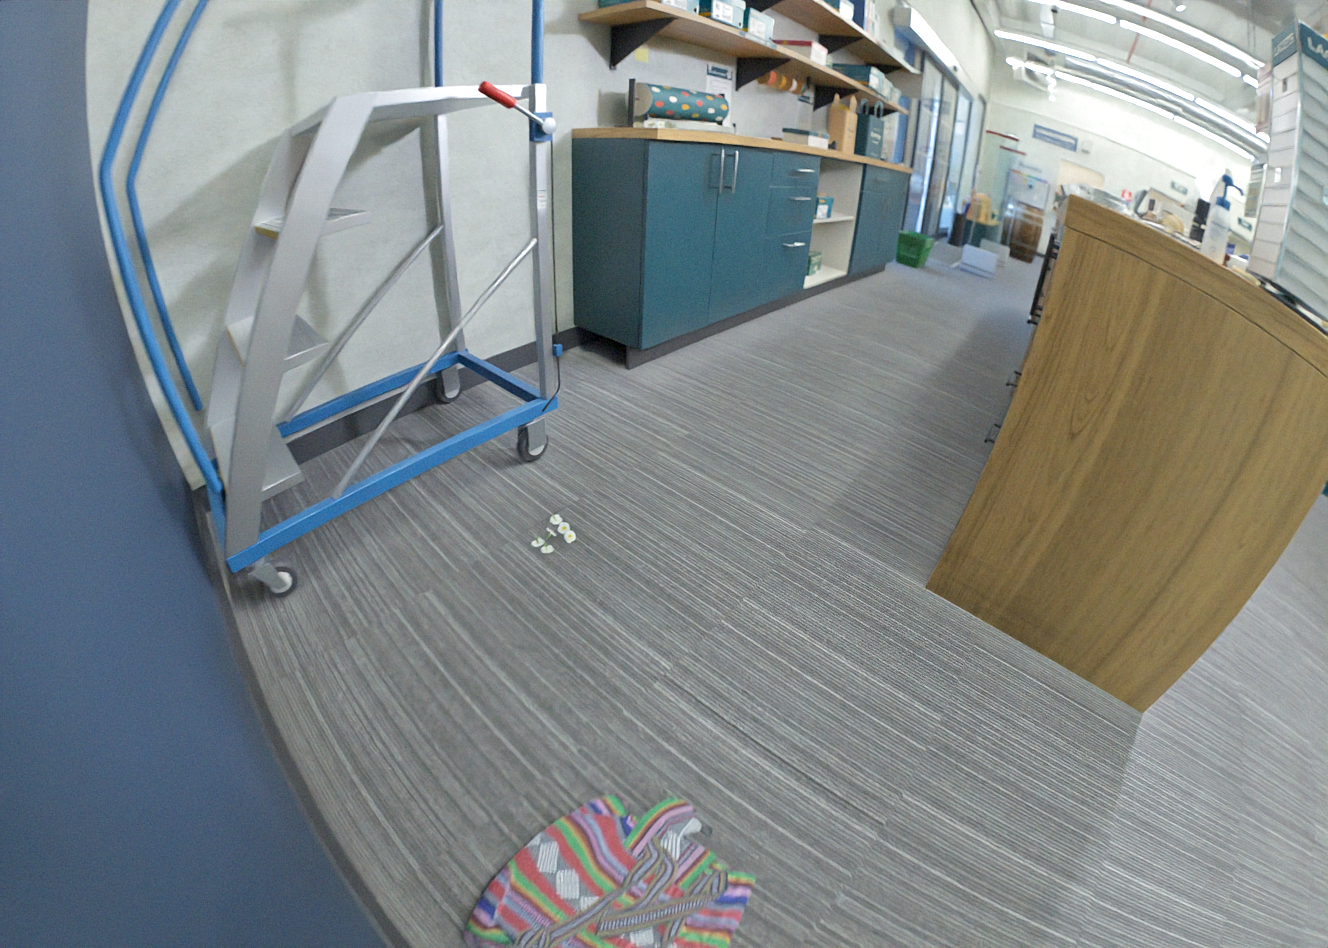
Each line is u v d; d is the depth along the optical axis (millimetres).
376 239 1320
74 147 432
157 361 622
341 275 1290
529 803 718
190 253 913
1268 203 341
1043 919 449
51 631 197
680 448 1553
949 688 882
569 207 1789
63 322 392
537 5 811
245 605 975
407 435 1574
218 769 388
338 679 866
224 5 613
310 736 755
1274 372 376
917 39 3082
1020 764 715
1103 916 402
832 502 1366
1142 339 571
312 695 826
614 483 1408
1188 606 610
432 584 1091
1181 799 520
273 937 231
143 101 605
